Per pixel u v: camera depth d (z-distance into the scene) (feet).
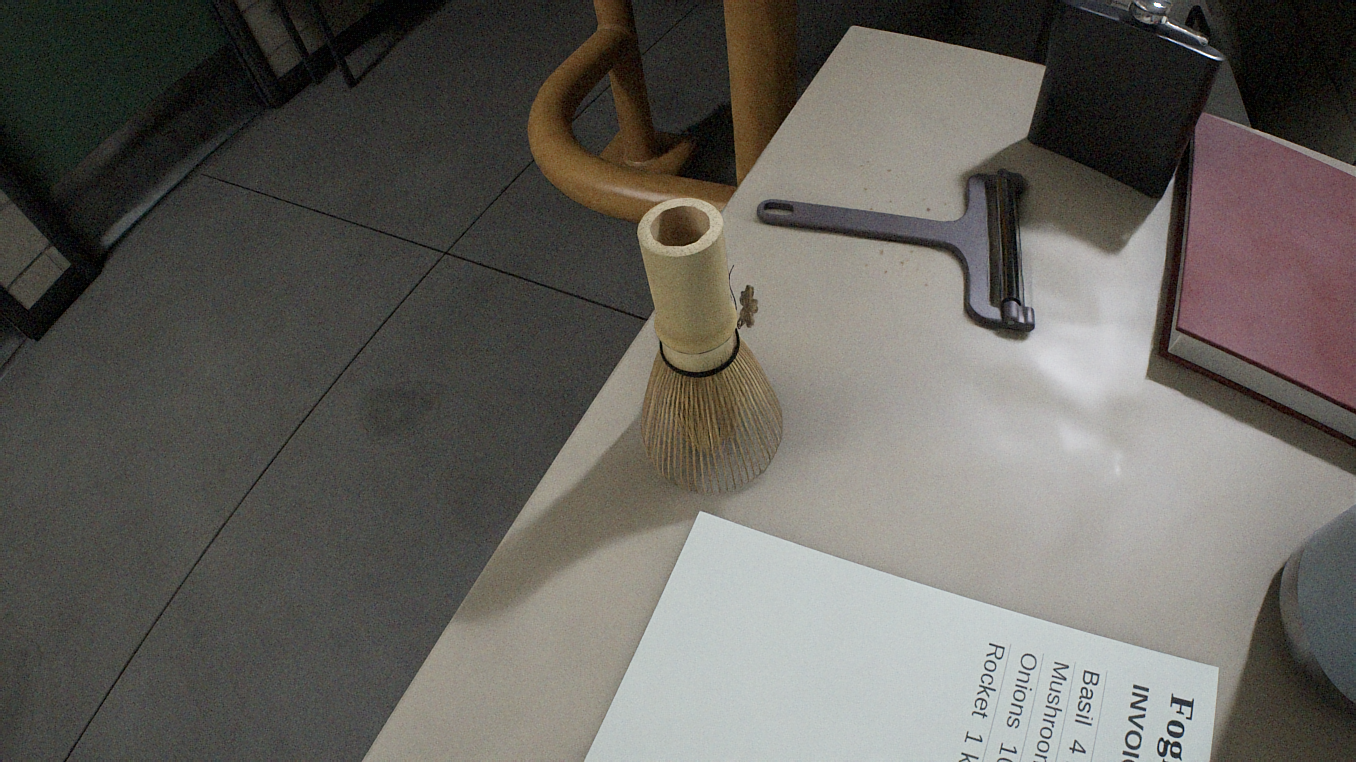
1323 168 0.976
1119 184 1.098
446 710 0.704
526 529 0.840
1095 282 0.965
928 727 0.622
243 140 6.873
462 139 5.907
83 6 4.762
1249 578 0.652
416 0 8.473
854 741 0.626
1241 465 0.741
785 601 0.730
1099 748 0.571
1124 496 0.751
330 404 4.158
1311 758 0.509
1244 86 3.157
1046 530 0.744
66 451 4.245
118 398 4.519
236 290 5.086
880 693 0.652
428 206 5.328
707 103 5.701
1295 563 0.601
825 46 6.145
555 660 0.732
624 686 0.693
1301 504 0.689
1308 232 0.882
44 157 4.953
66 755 2.754
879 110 1.303
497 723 0.691
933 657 0.666
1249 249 0.876
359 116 6.605
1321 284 0.814
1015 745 0.593
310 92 7.308
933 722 0.624
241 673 3.066
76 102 5.076
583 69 3.855
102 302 5.407
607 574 0.791
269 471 3.884
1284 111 2.548
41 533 3.772
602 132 5.620
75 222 5.481
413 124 6.258
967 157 1.182
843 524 0.792
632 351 0.995
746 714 0.659
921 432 0.852
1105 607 0.674
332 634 3.181
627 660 0.724
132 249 5.893
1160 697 0.587
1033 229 1.050
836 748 0.624
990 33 6.090
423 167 5.718
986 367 0.899
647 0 7.323
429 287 4.707
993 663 0.650
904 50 1.450
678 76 6.064
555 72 3.800
